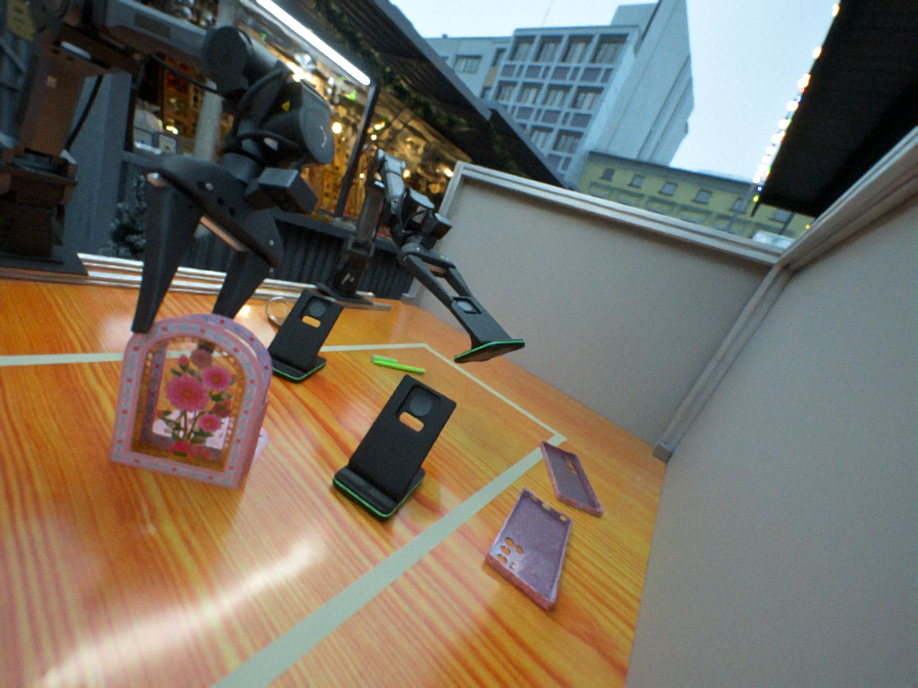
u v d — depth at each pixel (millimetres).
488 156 3700
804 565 200
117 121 1956
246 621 268
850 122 1703
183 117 3791
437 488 489
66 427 358
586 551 488
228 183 353
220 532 321
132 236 1863
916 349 220
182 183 312
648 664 313
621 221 1038
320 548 344
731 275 905
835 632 156
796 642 173
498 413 803
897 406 206
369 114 2981
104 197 2058
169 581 272
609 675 338
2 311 480
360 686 258
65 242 2676
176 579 275
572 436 846
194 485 353
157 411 331
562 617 377
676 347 974
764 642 193
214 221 357
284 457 433
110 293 632
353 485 413
